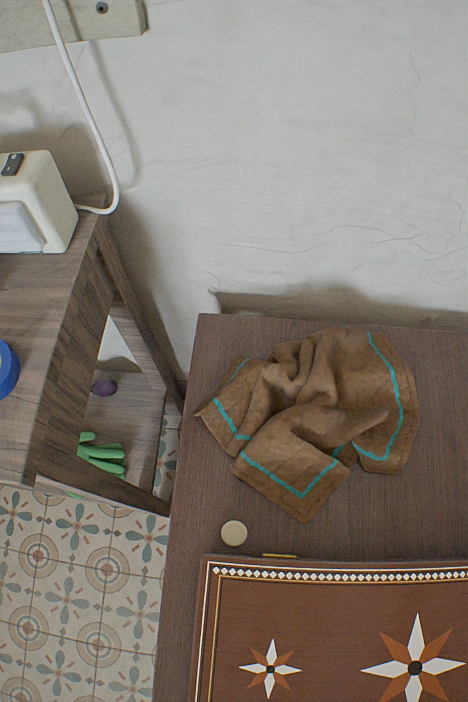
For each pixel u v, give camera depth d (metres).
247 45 0.318
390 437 0.545
